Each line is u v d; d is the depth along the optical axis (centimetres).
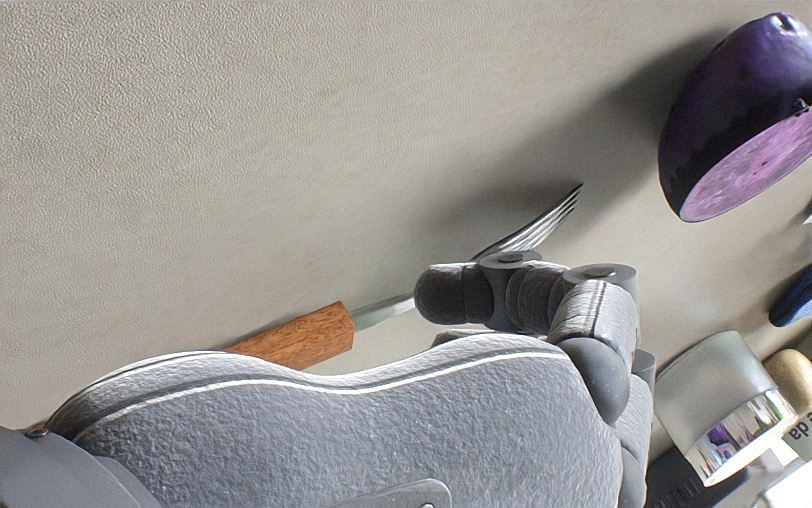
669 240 50.7
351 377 19.6
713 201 41.0
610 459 21.0
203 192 29.6
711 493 85.9
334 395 18.8
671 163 37.9
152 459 17.0
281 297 36.2
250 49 26.2
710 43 37.8
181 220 30.1
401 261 38.6
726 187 40.0
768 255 61.2
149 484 16.9
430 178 35.2
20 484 15.0
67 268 29.1
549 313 26.2
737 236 55.6
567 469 20.2
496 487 19.5
